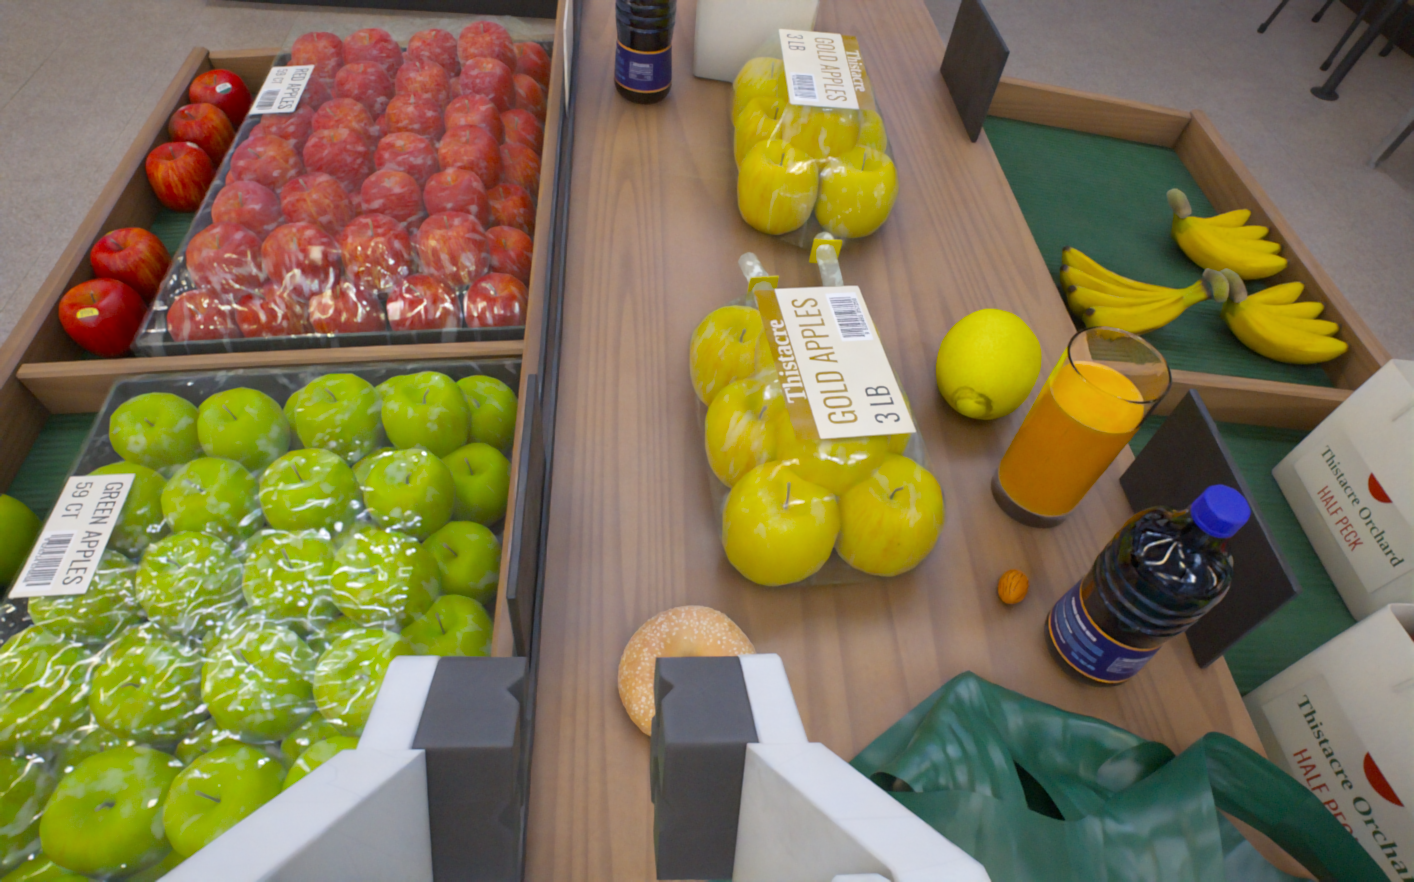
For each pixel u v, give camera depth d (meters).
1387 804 0.592
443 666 0.092
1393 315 2.372
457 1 2.874
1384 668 0.594
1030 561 0.591
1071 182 1.219
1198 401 0.559
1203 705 0.535
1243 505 0.424
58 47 2.544
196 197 1.012
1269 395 0.923
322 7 2.849
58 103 2.377
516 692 0.091
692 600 0.546
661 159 0.846
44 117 2.331
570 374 0.657
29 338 0.815
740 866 0.088
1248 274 1.119
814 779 0.079
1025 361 0.624
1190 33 3.396
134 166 0.990
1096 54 3.188
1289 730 0.663
